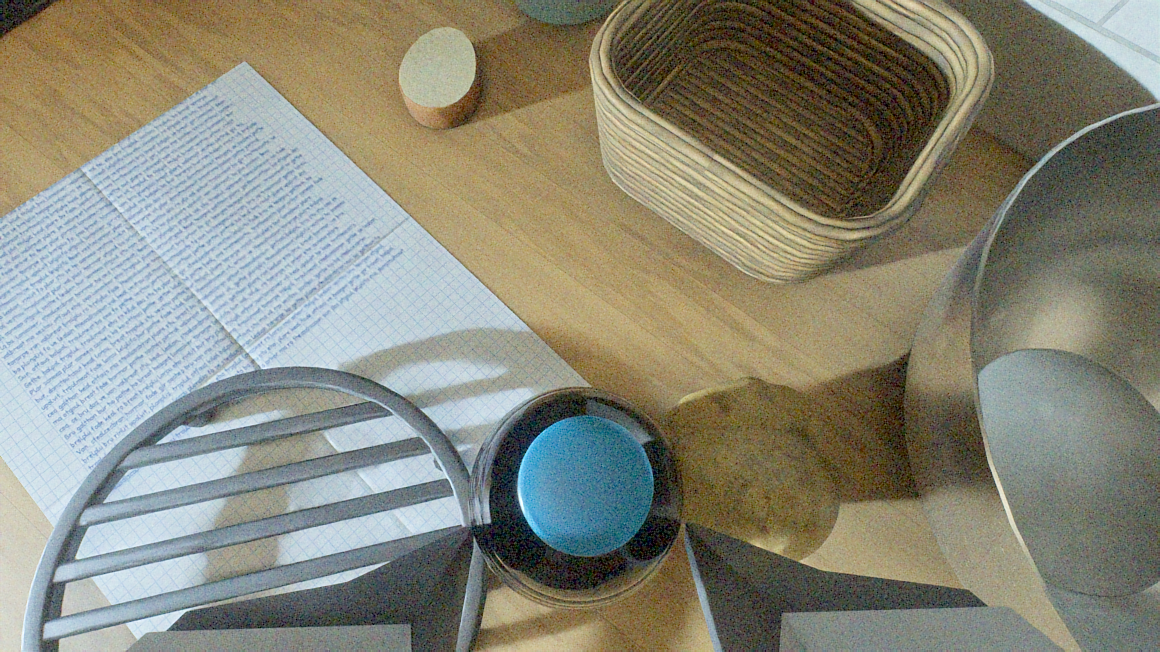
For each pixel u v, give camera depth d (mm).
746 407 222
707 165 229
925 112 285
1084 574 249
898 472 265
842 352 283
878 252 303
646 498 95
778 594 93
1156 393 275
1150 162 228
